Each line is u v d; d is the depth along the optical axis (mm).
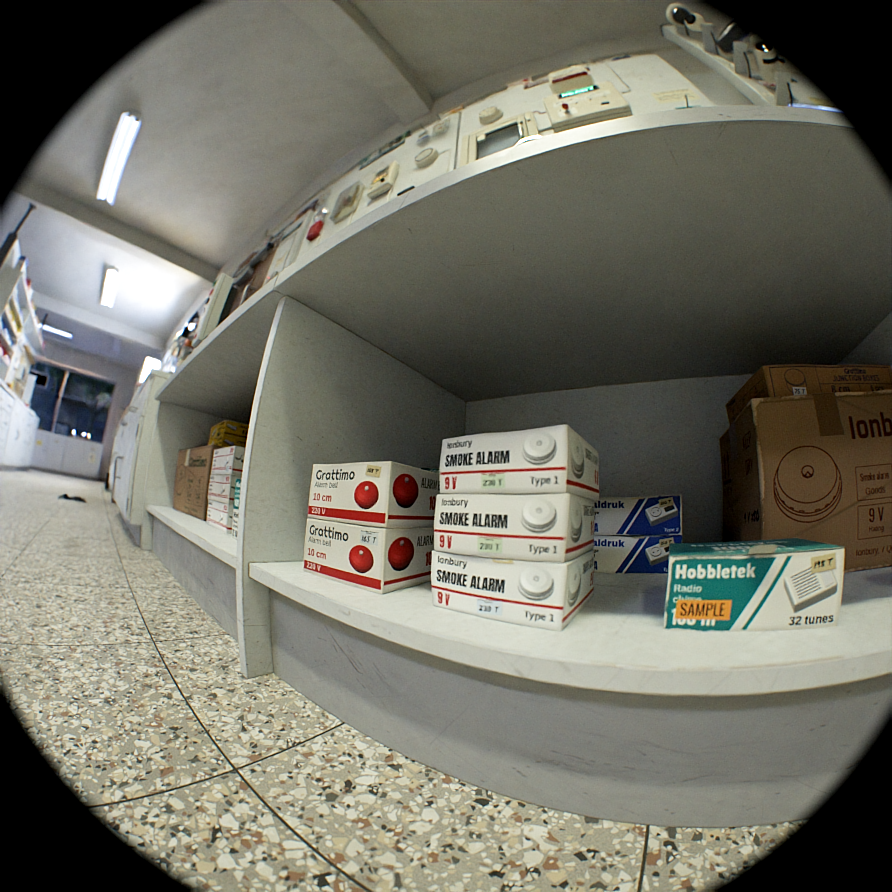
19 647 125
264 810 122
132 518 778
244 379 711
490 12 821
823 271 206
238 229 2553
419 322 484
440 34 985
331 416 473
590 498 293
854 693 70
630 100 600
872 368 213
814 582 123
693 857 69
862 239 135
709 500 519
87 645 215
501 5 767
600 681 144
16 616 163
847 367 237
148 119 1040
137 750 120
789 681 88
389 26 911
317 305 432
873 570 165
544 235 292
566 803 148
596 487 307
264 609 346
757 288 283
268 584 310
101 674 184
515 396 778
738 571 160
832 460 226
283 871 75
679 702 138
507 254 328
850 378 234
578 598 242
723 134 128
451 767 199
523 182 229
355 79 1272
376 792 169
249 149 1675
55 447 3736
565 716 171
